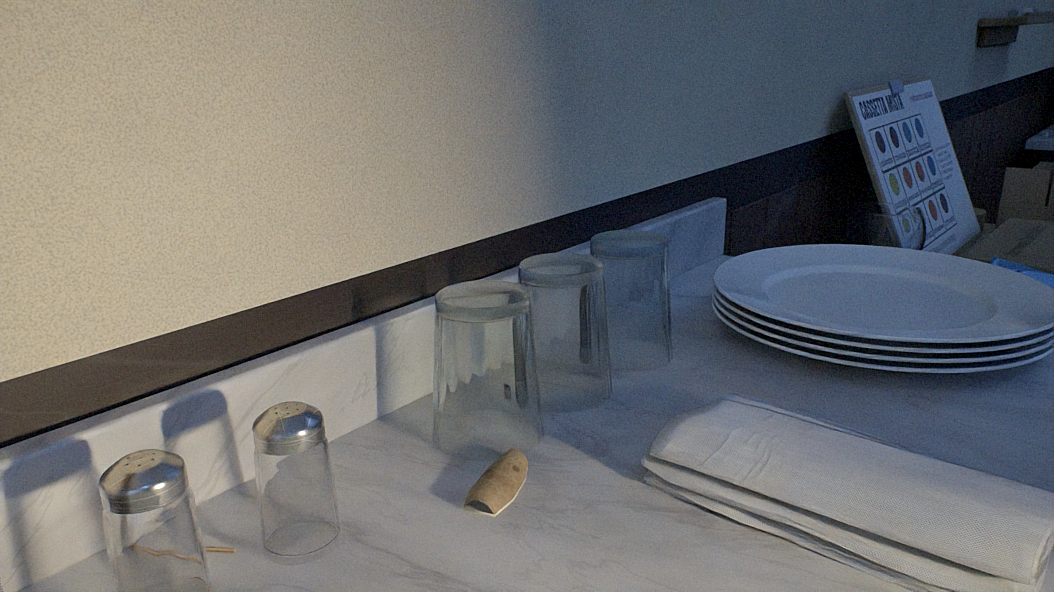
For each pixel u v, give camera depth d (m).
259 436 0.395
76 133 0.403
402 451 0.522
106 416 0.426
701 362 0.651
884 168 1.225
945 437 0.526
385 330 0.556
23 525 0.396
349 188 0.540
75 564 0.420
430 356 0.596
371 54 0.533
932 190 1.365
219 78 0.455
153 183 0.437
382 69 0.543
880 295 0.708
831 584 0.390
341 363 0.531
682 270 0.888
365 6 0.523
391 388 0.571
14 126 0.383
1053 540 0.392
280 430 0.393
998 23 1.783
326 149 0.520
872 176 1.196
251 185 0.483
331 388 0.528
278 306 0.514
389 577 0.401
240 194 0.478
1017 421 0.546
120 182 0.424
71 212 0.408
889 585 0.389
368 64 0.533
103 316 0.430
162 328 0.456
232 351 0.494
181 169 0.448
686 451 0.460
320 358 0.516
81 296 0.420
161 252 0.448
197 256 0.464
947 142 1.488
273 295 0.509
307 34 0.493
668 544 0.422
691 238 0.890
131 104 0.421
